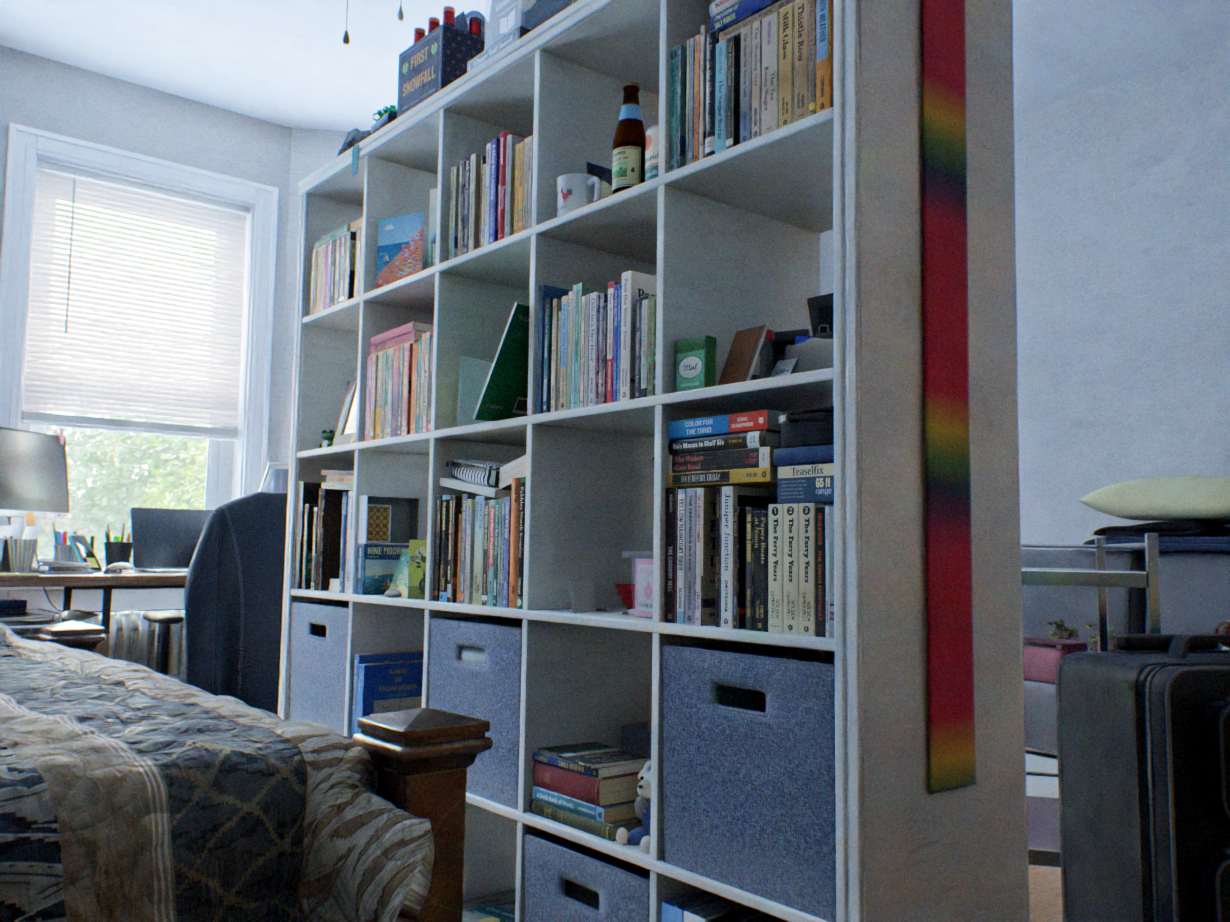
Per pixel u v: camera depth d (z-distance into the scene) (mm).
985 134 1552
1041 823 2236
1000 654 1498
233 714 1338
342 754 1162
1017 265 4349
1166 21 3628
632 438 2033
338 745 1178
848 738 1300
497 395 1975
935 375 1420
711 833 1477
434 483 2145
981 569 1480
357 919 1034
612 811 1681
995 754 1474
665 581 1590
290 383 4544
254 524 3117
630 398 1688
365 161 2488
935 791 1363
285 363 4549
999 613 1503
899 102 1415
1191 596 3467
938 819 1378
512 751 1865
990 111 1564
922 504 1397
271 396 4508
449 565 2083
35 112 3992
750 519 1463
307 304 2731
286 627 2653
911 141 1428
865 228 1351
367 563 2372
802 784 1356
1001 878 1465
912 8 1447
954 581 1421
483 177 2082
